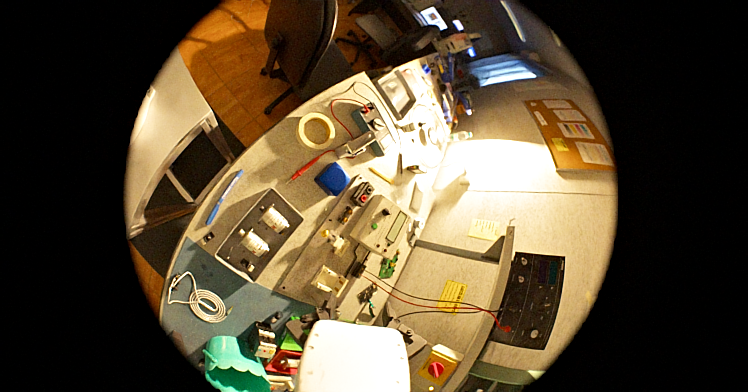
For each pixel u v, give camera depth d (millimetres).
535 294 169
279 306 302
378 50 1595
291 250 339
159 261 315
